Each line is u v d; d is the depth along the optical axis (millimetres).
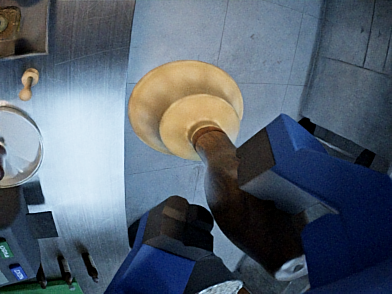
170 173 1671
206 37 1313
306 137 57
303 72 1804
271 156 50
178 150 149
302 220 60
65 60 280
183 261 73
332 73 1627
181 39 1255
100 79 316
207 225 80
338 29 1490
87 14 263
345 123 1615
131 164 1493
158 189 1690
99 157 371
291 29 1549
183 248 71
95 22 273
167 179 1684
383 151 1394
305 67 1789
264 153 53
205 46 1339
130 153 1454
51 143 323
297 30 1577
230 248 2612
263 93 1713
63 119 316
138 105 178
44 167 333
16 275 253
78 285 465
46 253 404
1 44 224
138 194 1630
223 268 1415
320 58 1748
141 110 176
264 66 1601
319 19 1620
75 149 346
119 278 64
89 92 317
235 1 1268
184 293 1226
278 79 1716
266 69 1621
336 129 1685
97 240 449
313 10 1552
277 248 54
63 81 292
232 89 185
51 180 348
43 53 238
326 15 1594
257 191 53
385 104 1338
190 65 176
